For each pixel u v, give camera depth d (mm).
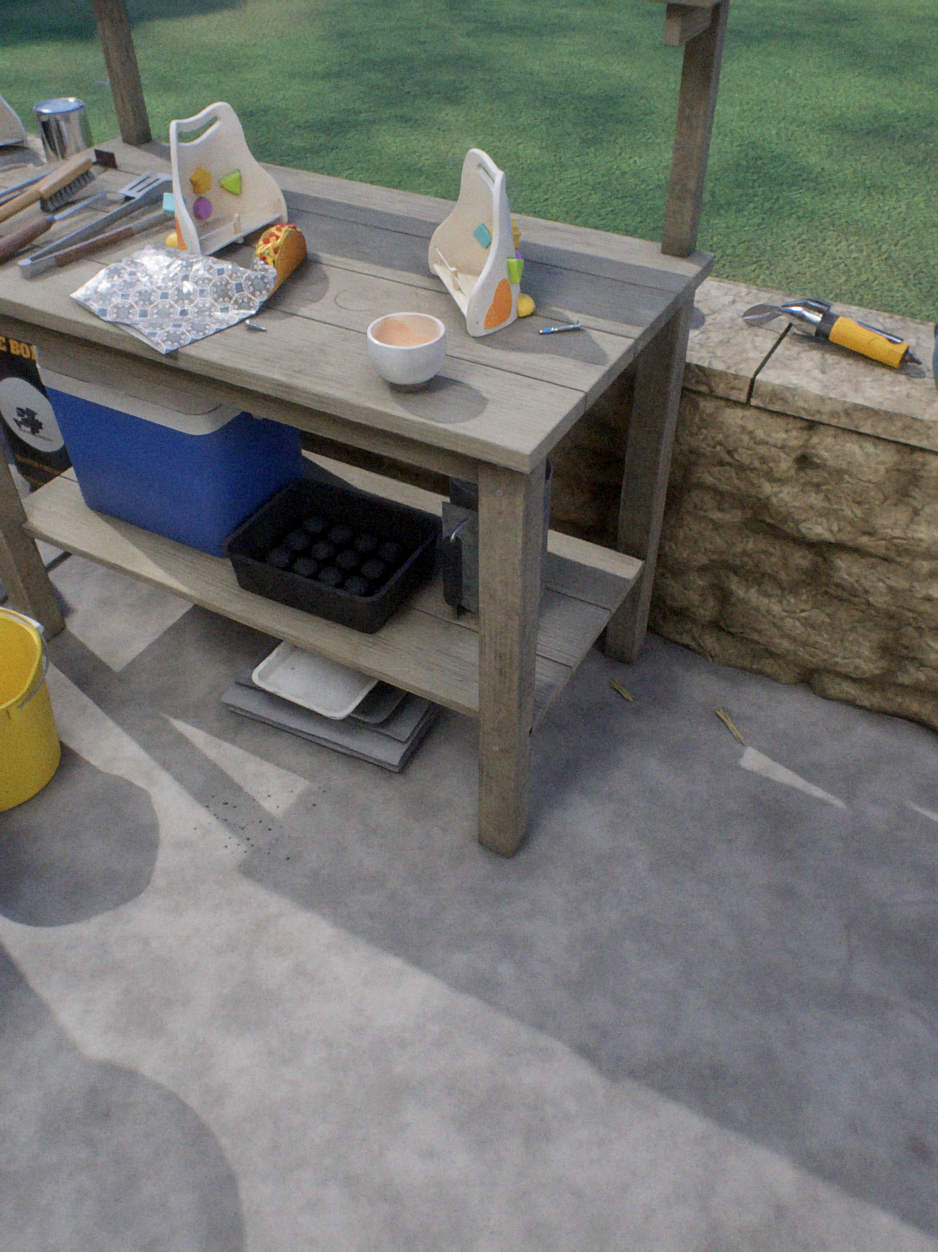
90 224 1525
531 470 1120
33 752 1689
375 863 1643
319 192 1668
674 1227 1253
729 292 1801
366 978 1499
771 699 1902
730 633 1945
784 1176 1295
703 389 1634
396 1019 1453
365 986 1490
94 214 1605
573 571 1766
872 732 1842
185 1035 1437
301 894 1602
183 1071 1400
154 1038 1434
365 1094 1376
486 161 1277
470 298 1262
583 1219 1261
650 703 1898
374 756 1757
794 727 1852
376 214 1597
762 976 1495
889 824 1693
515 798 1555
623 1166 1305
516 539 1225
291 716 1815
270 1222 1262
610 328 1310
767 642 1883
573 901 1591
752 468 1688
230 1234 1253
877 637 1766
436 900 1594
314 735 1803
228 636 2039
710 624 1958
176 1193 1287
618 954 1523
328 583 1675
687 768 1784
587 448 1856
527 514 1210
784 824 1695
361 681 1814
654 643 2015
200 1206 1276
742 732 1844
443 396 1188
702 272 1451
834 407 1545
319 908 1583
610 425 1790
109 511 1882
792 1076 1388
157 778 1775
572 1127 1342
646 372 1579
